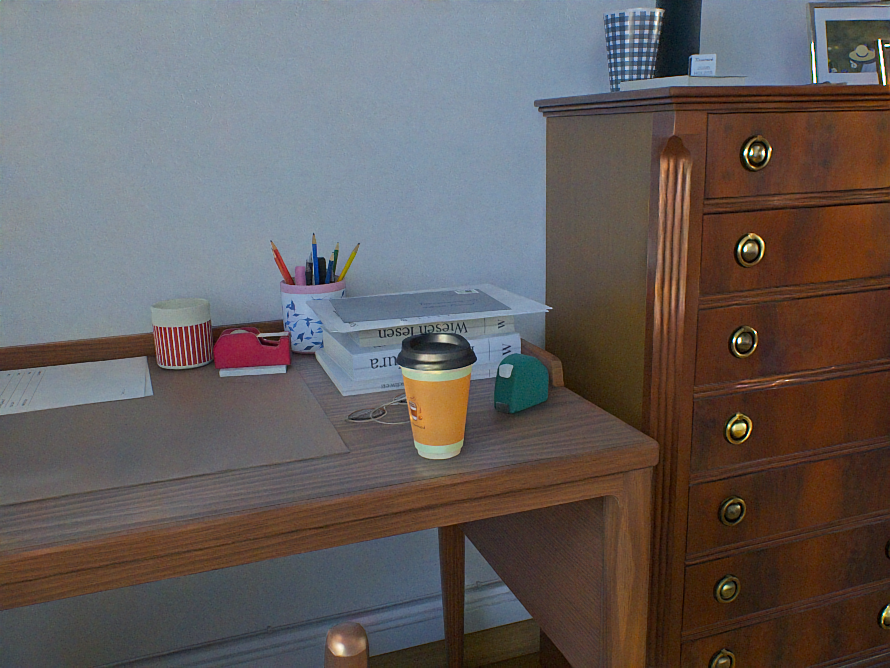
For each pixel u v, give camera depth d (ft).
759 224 3.853
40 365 3.966
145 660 4.784
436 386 2.626
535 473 2.672
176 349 3.811
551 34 4.799
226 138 4.319
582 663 3.396
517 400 3.137
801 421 4.220
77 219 4.164
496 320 3.727
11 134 3.982
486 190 4.879
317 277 4.033
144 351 4.115
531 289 5.127
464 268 4.943
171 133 4.224
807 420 4.232
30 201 4.074
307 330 4.043
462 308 3.689
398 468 2.669
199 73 4.205
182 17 4.121
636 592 2.943
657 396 3.977
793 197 3.878
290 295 4.026
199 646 4.876
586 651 3.349
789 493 4.304
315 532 2.483
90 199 4.164
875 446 4.436
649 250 3.866
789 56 5.388
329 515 2.457
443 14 4.560
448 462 2.706
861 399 4.329
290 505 2.426
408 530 2.590
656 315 3.885
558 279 4.776
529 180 4.958
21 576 2.192
